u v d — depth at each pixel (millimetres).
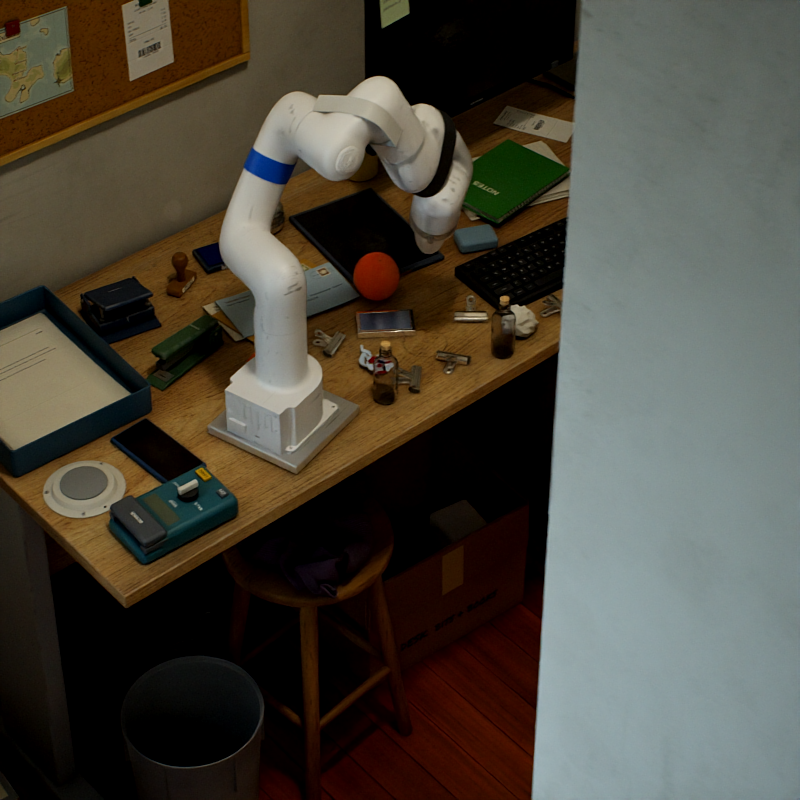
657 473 1785
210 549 2846
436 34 3363
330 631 3716
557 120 3743
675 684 1891
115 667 3706
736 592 1764
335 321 3256
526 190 3512
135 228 3407
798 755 1787
